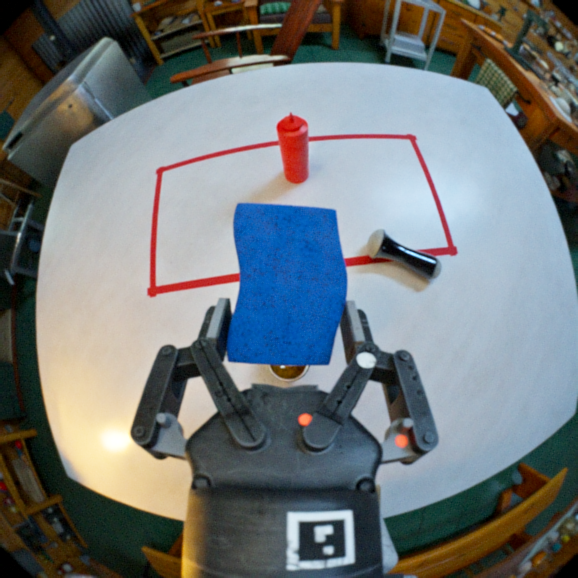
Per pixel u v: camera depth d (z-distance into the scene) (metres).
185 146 0.584
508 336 0.449
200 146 0.579
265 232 0.157
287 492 0.058
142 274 0.529
